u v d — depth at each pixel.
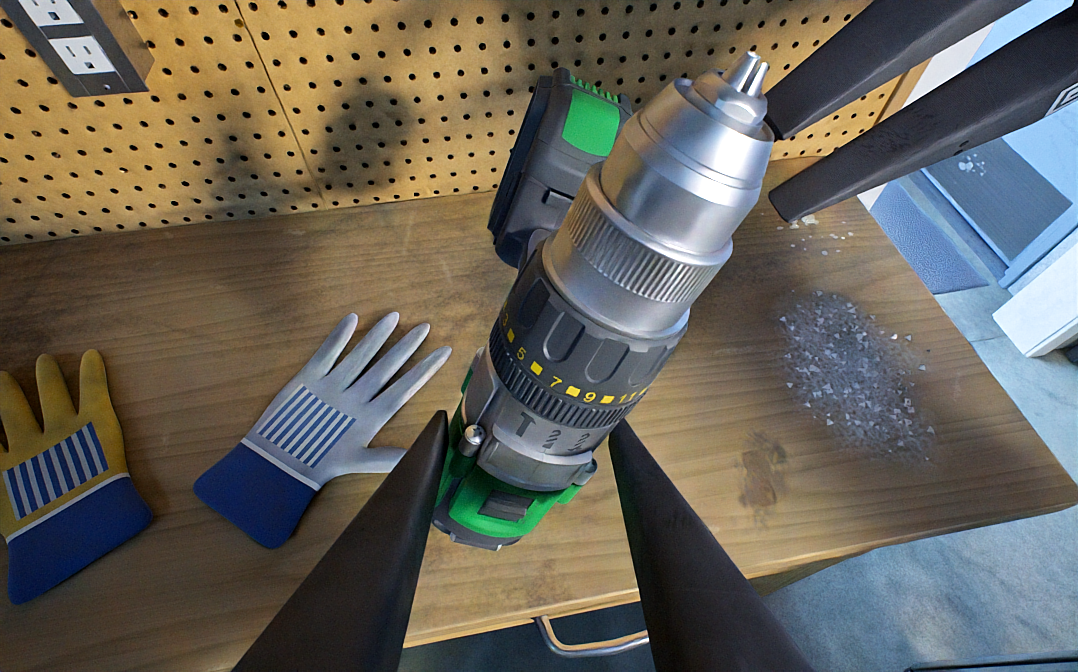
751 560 0.424
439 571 0.417
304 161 0.605
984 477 0.466
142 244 0.616
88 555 0.410
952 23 0.150
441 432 0.189
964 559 1.240
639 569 0.149
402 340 0.527
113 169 0.572
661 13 0.540
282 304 0.567
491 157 0.645
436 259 0.607
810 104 0.170
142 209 0.619
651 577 0.136
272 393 0.506
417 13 0.499
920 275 1.737
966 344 0.547
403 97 0.564
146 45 0.481
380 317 0.559
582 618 1.161
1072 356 1.553
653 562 0.136
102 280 0.584
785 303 0.575
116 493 0.436
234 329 0.548
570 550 0.427
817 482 0.461
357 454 0.458
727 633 0.114
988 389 0.517
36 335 0.541
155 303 0.566
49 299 0.568
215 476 0.445
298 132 0.575
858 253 0.620
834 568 1.225
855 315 0.567
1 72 0.478
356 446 0.462
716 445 0.480
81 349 0.532
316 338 0.543
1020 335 1.571
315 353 0.520
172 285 0.581
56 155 0.552
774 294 0.583
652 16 0.541
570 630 1.147
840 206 0.666
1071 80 0.204
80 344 0.535
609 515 0.443
